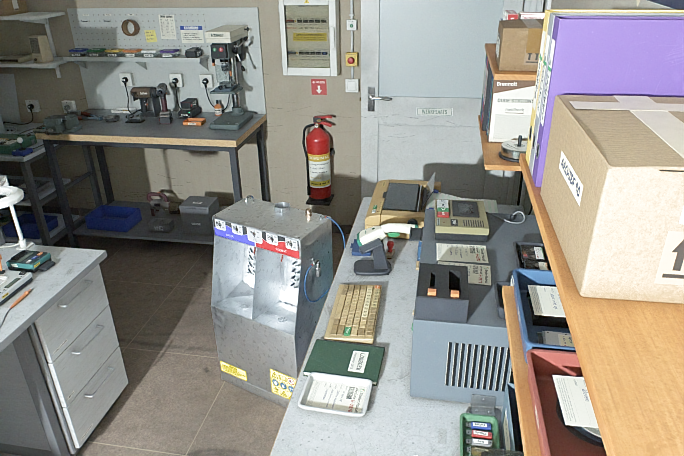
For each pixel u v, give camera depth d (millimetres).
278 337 2319
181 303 3245
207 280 3467
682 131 649
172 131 3370
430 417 1429
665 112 724
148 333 2995
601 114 726
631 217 579
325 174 3677
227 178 3984
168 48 3611
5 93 3952
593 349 549
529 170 989
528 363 899
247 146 3845
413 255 2182
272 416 2445
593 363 531
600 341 560
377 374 1553
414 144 3503
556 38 818
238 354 2510
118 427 2403
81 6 3612
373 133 3495
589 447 808
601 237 594
